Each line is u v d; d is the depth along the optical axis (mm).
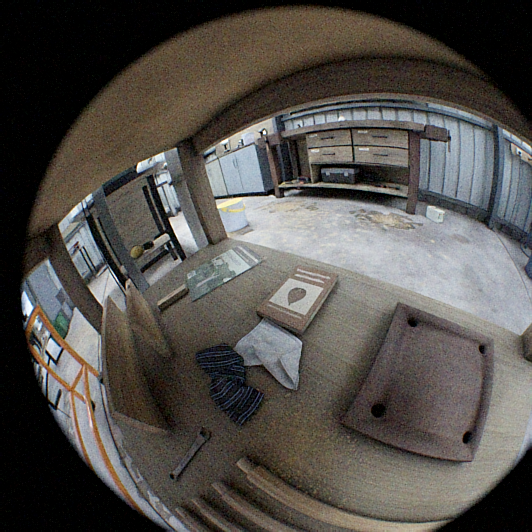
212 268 617
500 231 1068
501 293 533
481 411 125
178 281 601
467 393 166
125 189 516
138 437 158
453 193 1339
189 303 490
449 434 128
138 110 90
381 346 286
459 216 1337
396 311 335
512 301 468
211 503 87
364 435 185
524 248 776
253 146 1925
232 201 1422
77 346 562
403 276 764
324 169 1677
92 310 333
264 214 1712
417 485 90
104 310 290
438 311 345
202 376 306
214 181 2922
